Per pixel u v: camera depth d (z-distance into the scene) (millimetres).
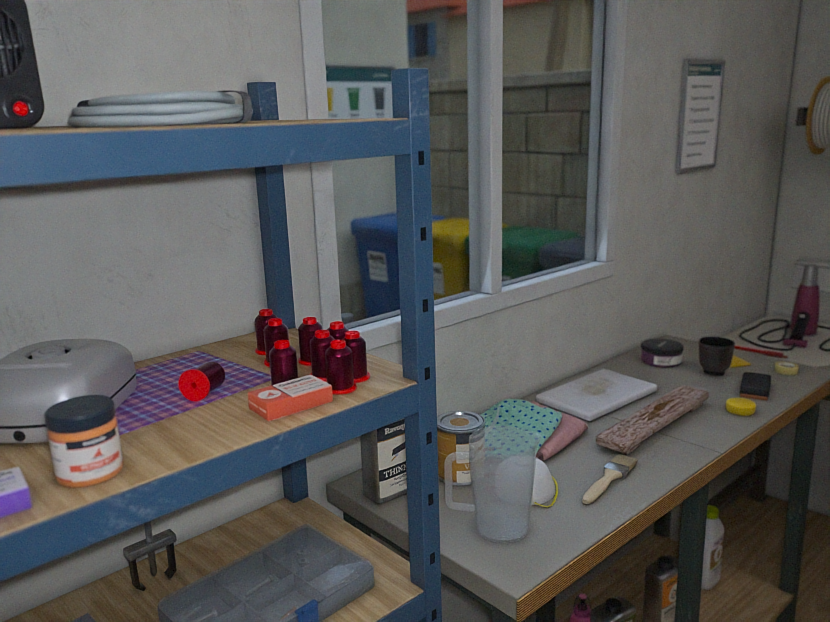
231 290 1238
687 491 1438
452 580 1248
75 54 1011
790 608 2143
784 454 2897
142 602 1105
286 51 1228
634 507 1336
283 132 799
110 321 1108
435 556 1108
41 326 1044
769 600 2107
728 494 2712
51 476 784
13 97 824
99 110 816
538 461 1398
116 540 1179
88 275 1074
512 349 1797
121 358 959
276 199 1223
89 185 1053
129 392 980
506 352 1783
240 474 841
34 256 1021
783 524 2775
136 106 808
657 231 2171
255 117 1188
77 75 1018
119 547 1185
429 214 971
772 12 2409
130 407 958
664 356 2019
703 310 2472
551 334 1898
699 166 2249
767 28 2407
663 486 1405
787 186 2683
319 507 1348
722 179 2392
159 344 1168
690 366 2033
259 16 1185
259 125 782
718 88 2249
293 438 883
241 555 1211
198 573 1169
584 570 1216
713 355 1926
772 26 2428
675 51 2056
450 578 1211
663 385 1903
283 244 1248
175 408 949
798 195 2662
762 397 1791
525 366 1846
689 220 2292
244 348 1188
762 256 2720
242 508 1334
